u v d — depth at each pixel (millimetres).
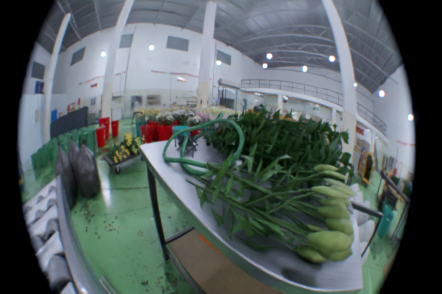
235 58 14563
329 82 10146
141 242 850
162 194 1580
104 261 423
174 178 379
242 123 646
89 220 645
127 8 2610
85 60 3640
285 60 13950
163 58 9373
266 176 304
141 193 1485
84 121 3103
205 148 672
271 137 488
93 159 1062
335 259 54
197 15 7849
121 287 340
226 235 216
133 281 467
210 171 345
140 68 8271
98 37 3895
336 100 9688
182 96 11546
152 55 8625
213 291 482
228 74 14437
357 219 291
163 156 485
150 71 8959
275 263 150
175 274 689
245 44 12635
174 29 9060
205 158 551
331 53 6259
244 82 16461
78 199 717
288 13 5263
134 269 573
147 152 534
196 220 255
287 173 228
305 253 137
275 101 14875
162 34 8522
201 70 6858
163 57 9343
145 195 1473
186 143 577
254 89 13542
